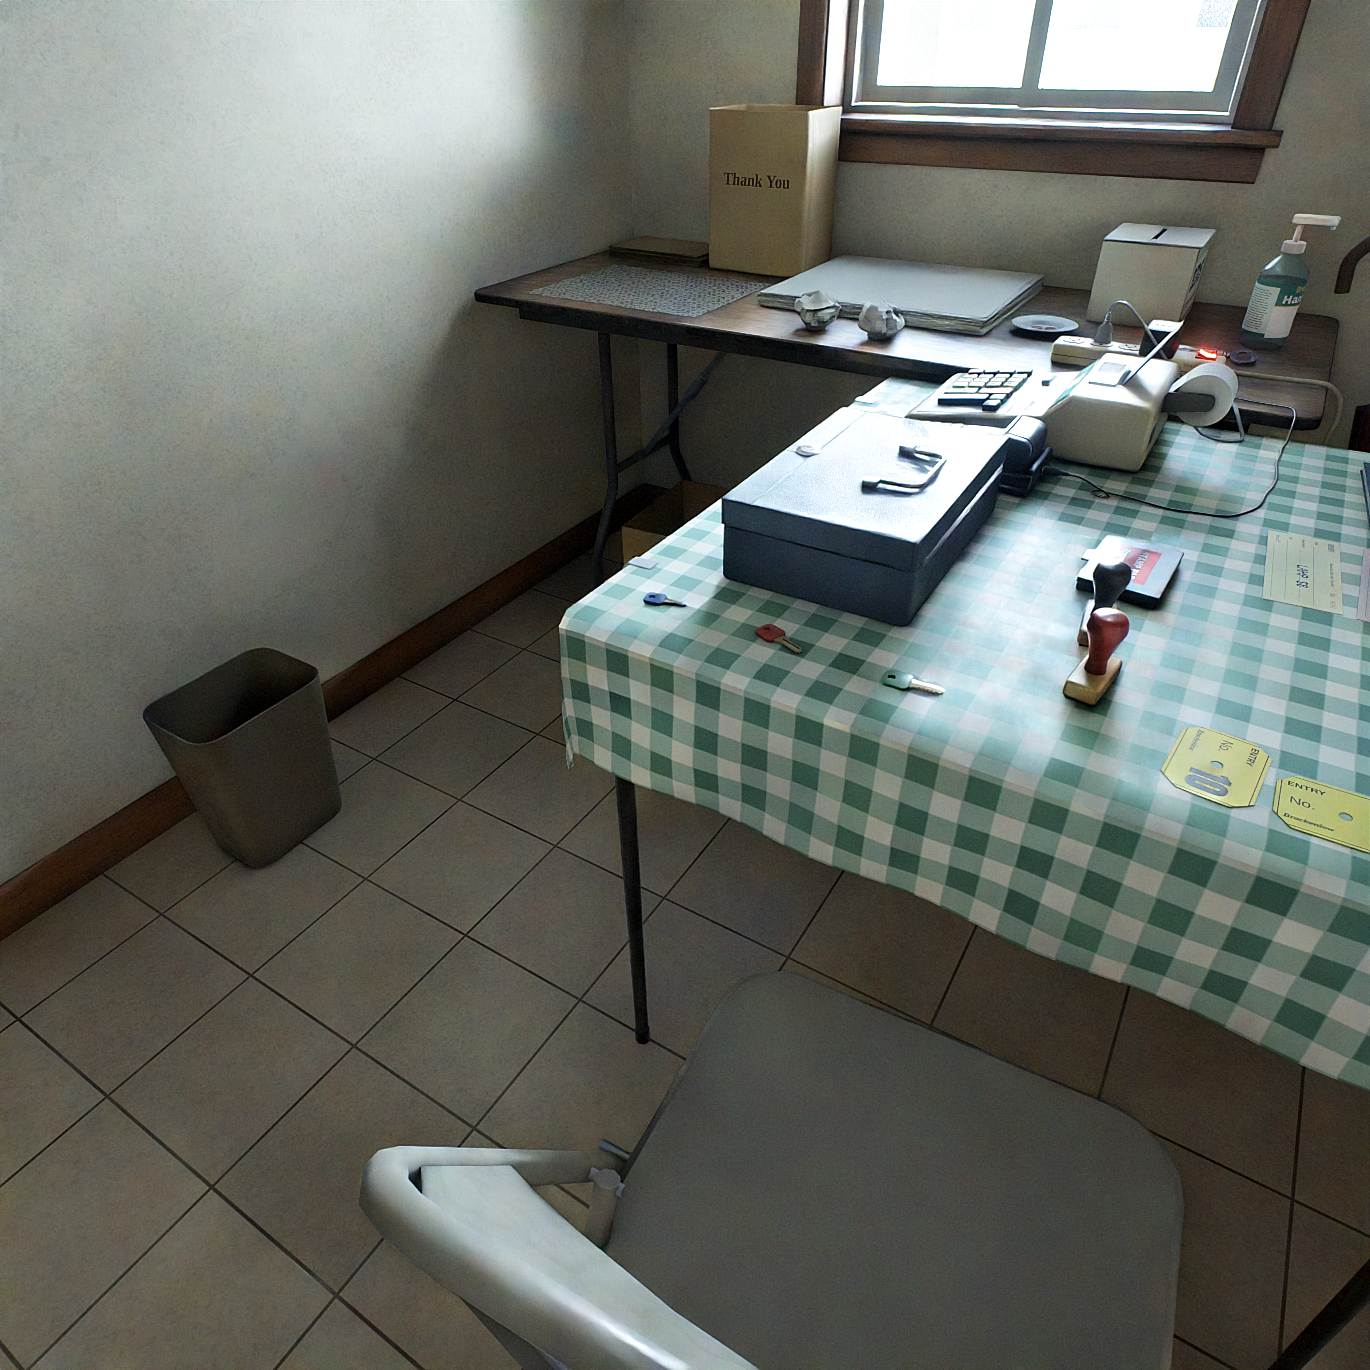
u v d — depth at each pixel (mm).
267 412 1599
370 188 1640
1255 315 1458
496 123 1837
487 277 1939
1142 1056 1277
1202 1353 992
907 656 826
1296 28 1482
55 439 1327
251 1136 1201
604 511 2159
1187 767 697
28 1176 1163
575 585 2377
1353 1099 1222
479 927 1476
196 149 1372
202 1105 1237
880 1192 695
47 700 1427
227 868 1588
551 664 2083
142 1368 994
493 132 1837
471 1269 356
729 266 1997
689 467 2583
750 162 1861
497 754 1827
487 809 1699
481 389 2022
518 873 1569
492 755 1825
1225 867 637
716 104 2042
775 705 788
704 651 837
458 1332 1017
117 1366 996
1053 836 702
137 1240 1099
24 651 1377
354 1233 1103
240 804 1487
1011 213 1841
